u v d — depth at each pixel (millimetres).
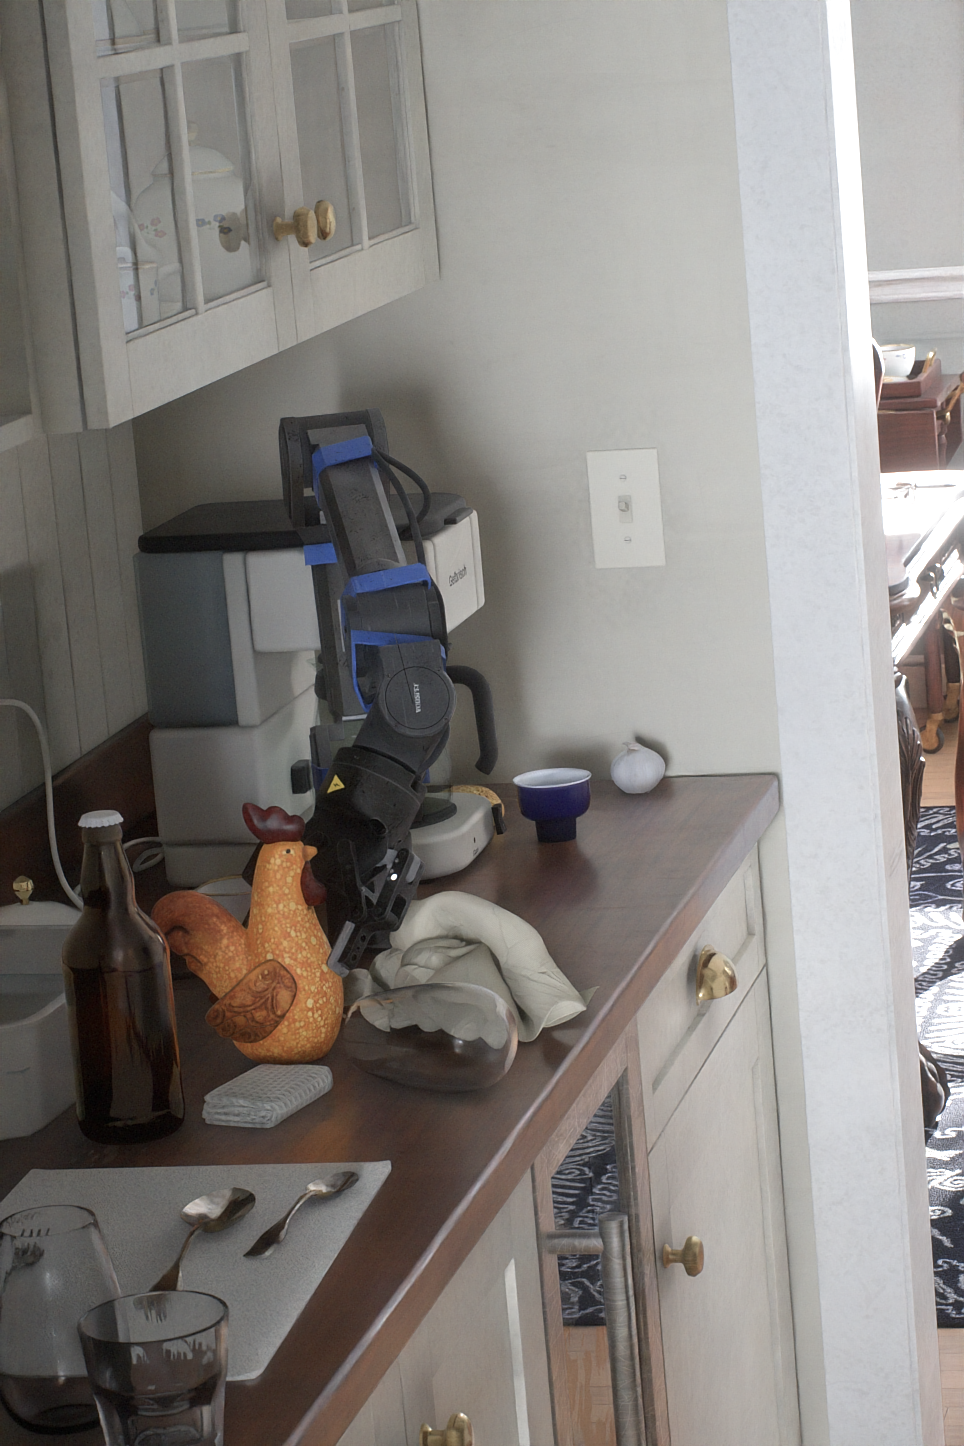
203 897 3017
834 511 3808
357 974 3141
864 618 3836
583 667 3911
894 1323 3963
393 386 3896
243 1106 2885
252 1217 2671
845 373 3791
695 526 3856
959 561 6462
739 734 3889
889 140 8321
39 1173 2803
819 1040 3920
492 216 3838
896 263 8370
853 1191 3945
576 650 3909
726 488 3842
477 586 3636
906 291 8369
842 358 3780
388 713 3009
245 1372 2388
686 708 3896
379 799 3045
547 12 3786
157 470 3969
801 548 3823
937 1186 5442
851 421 3799
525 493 3888
